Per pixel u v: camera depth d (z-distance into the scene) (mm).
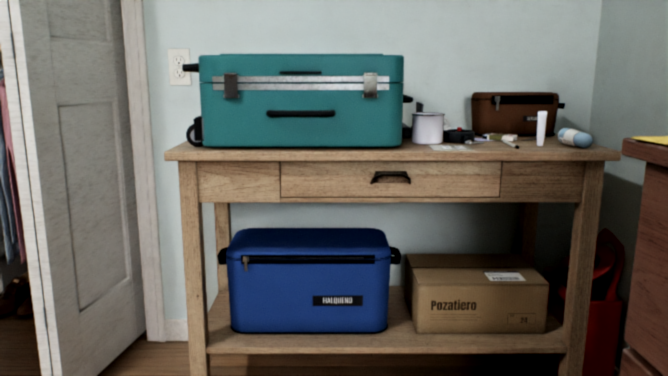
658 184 622
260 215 1853
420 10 1711
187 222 1372
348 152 1310
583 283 1407
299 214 1852
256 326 1519
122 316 1825
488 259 1680
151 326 1929
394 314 1647
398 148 1358
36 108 1386
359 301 1501
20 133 1384
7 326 2052
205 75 1302
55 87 1454
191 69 1333
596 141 1741
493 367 1767
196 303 1419
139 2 1690
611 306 1551
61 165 1489
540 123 1386
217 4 1708
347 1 1706
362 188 1362
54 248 1473
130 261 1863
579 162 1348
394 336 1511
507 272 1570
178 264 1890
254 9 1711
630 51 1545
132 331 1893
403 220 1856
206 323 1457
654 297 630
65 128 1517
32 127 1378
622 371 699
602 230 1701
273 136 1328
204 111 1324
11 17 1325
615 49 1626
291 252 1475
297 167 1351
